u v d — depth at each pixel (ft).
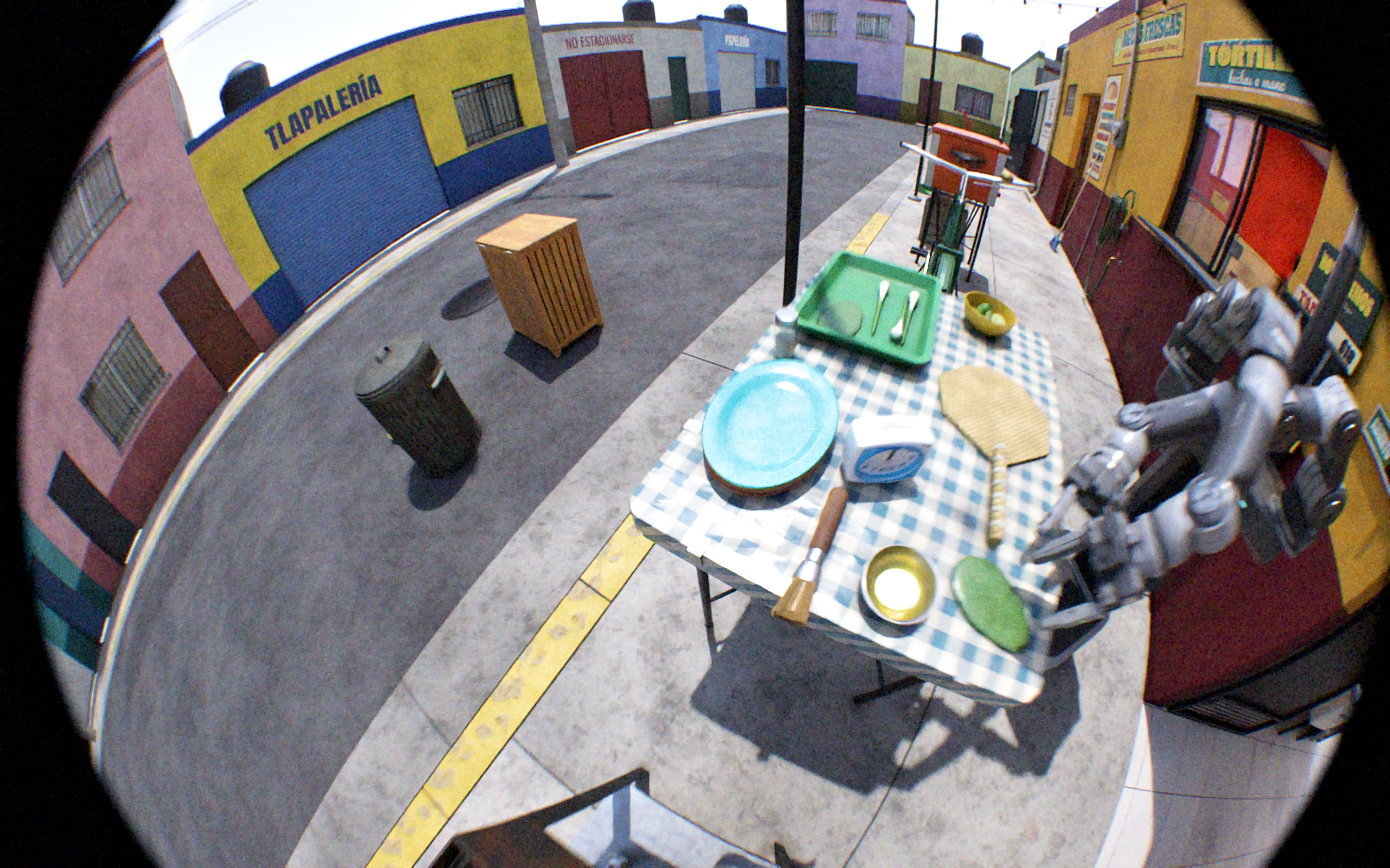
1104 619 2.439
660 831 2.056
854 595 1.427
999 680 1.116
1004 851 1.785
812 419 1.888
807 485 1.755
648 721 3.197
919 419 1.565
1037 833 1.779
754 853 2.320
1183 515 0.612
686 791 2.754
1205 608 1.823
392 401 3.938
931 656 1.234
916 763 2.671
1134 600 0.740
